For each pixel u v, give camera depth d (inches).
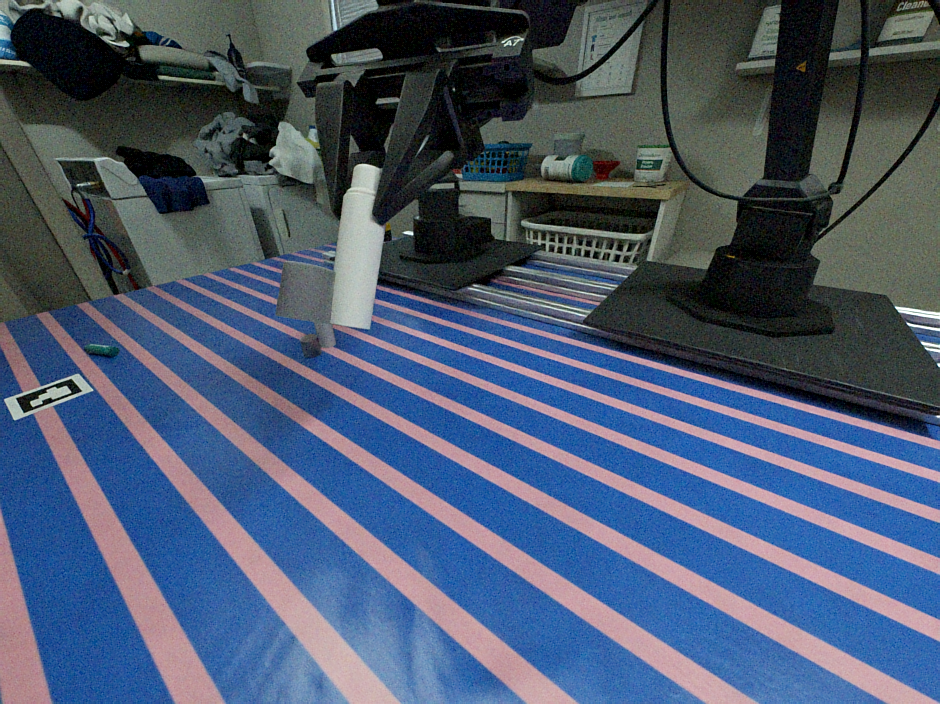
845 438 14.40
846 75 49.15
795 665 8.24
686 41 56.91
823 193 16.88
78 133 88.85
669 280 26.71
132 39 83.98
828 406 16.13
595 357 20.12
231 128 97.27
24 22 72.31
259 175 93.95
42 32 72.65
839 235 55.89
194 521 11.68
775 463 13.36
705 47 55.95
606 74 64.21
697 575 9.97
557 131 73.33
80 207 83.67
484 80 8.70
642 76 61.86
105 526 11.58
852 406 16.10
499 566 10.27
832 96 50.62
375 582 9.96
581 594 9.60
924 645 8.52
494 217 73.52
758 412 15.86
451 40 9.26
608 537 10.97
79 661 8.52
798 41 14.84
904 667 8.17
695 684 7.98
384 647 8.66
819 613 9.13
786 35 15.07
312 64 9.35
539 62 64.26
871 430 14.77
